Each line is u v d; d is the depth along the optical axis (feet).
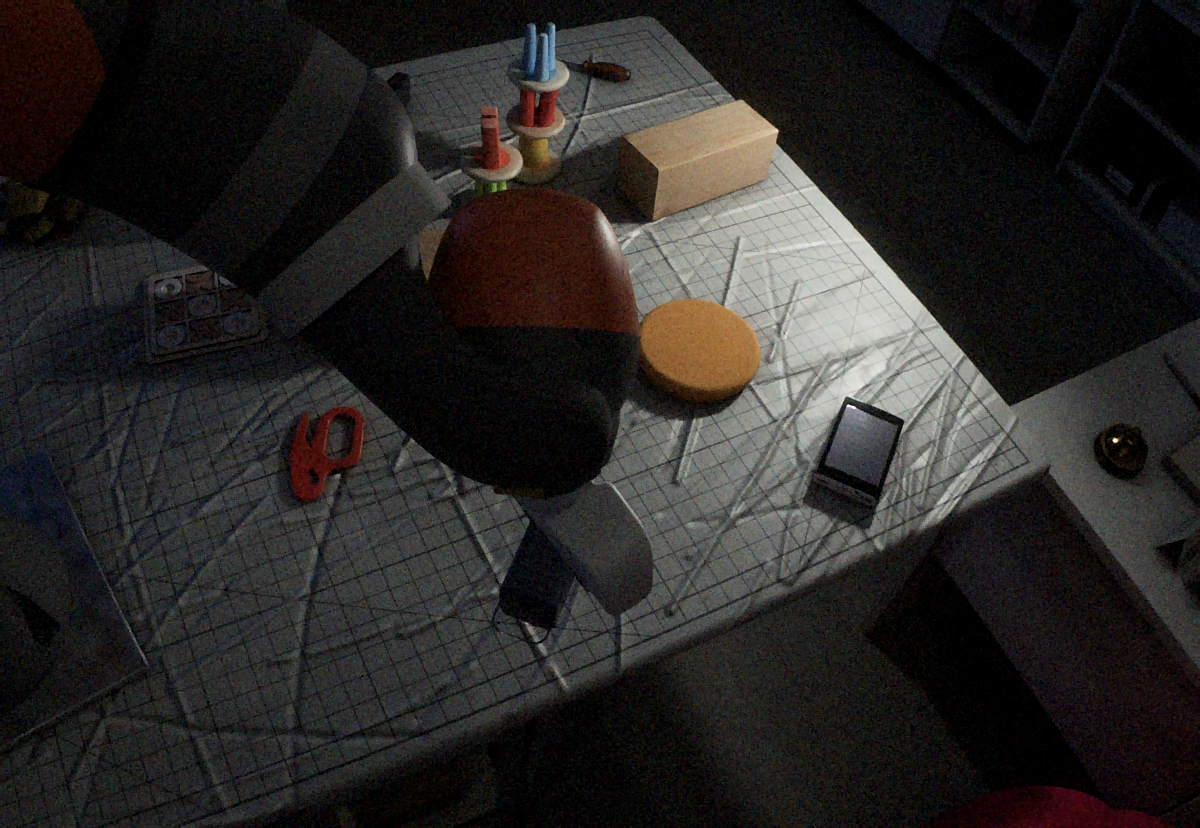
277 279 1.571
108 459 3.354
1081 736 4.860
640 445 3.605
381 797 4.881
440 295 1.827
